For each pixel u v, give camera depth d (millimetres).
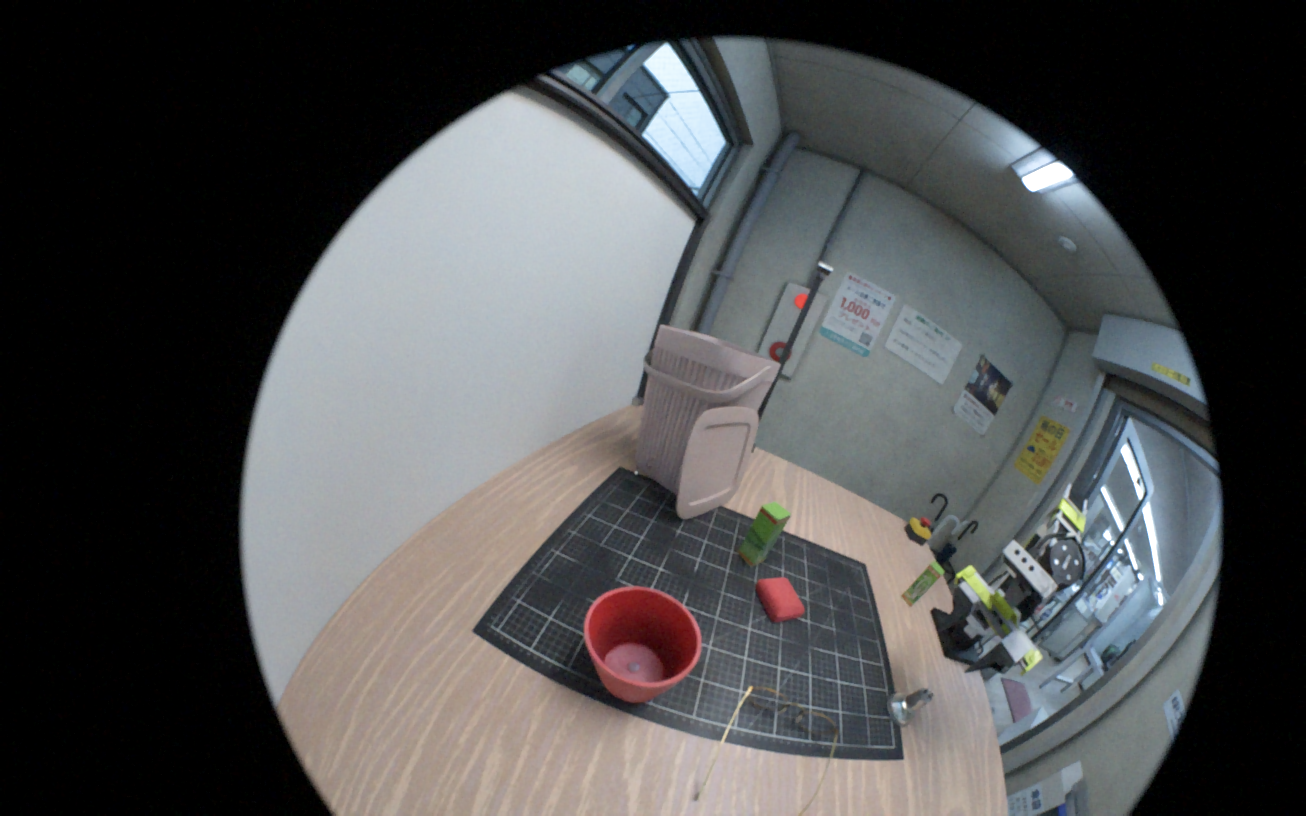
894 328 1230
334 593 134
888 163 546
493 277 229
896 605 592
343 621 138
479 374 314
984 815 213
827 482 988
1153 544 1146
